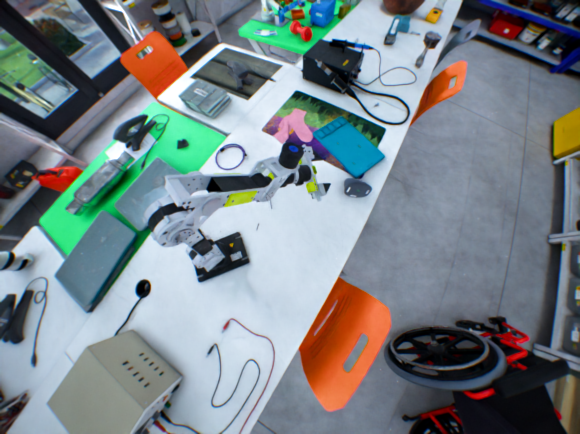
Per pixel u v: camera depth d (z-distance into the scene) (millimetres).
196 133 882
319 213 717
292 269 653
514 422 701
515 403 722
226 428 490
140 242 708
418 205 1514
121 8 1331
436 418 952
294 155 462
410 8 1126
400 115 875
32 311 616
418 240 1419
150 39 1124
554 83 2054
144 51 1920
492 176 1598
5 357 560
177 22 1820
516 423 699
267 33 1159
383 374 1127
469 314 1228
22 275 663
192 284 637
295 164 494
